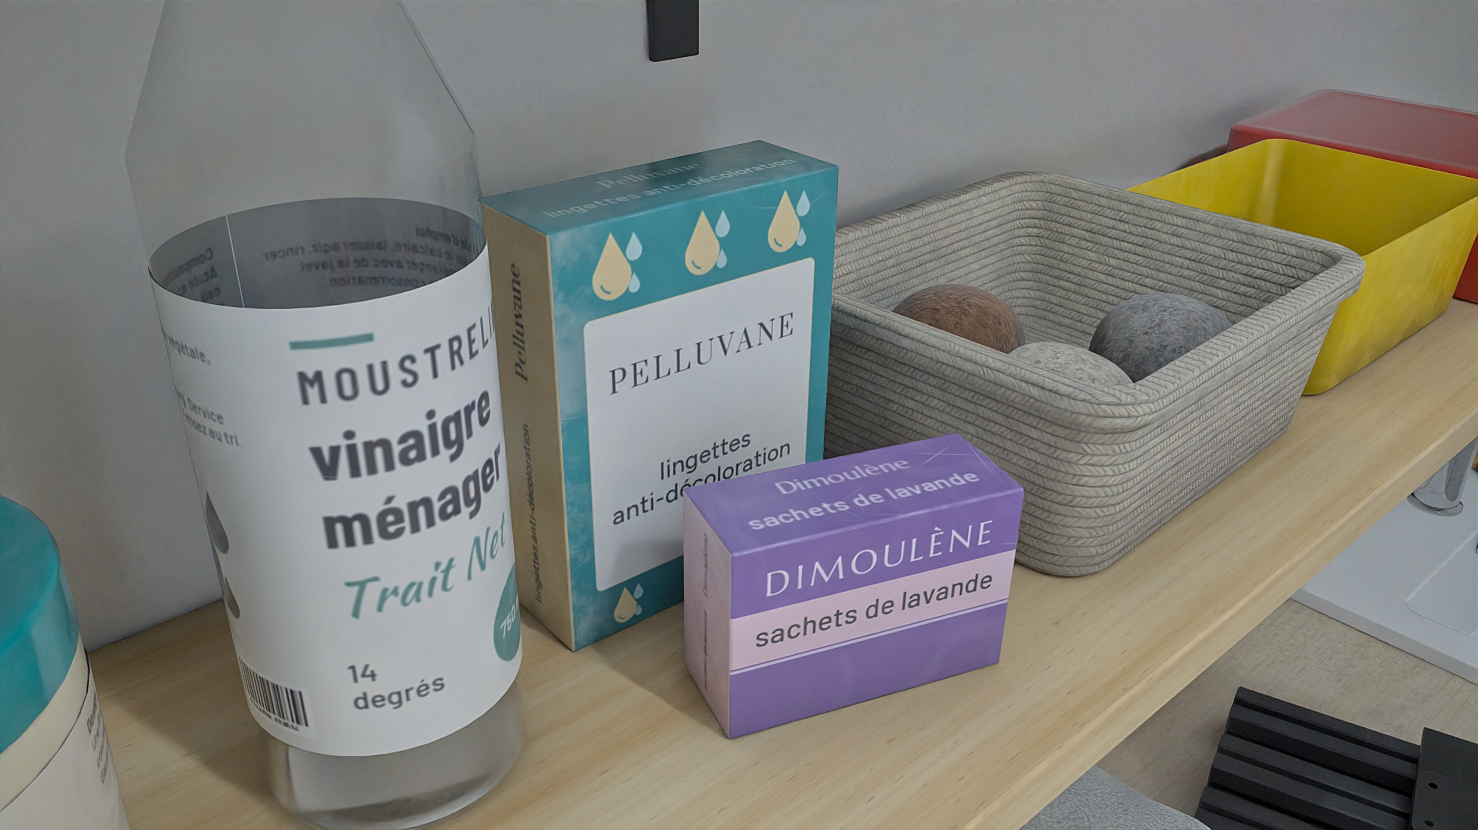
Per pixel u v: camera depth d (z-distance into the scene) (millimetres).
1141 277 602
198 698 392
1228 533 488
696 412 409
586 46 465
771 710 380
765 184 391
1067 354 465
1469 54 1133
